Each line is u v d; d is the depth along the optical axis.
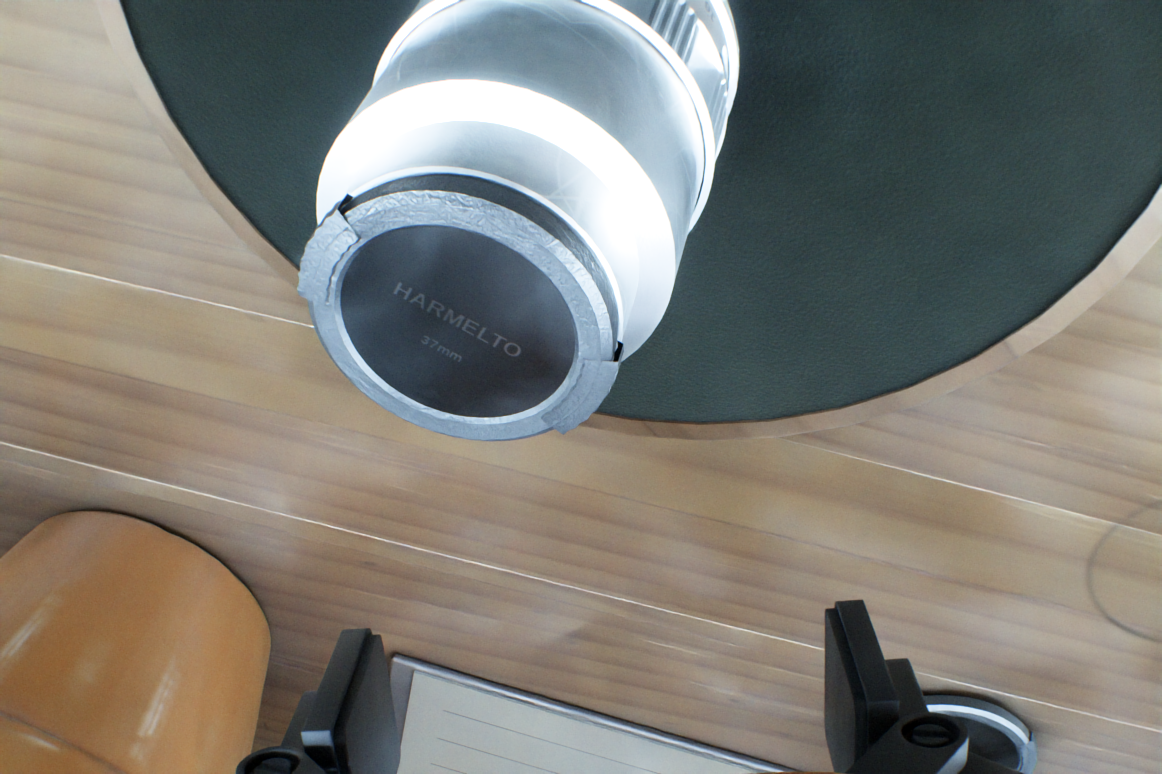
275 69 0.240
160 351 0.343
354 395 0.339
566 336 0.159
